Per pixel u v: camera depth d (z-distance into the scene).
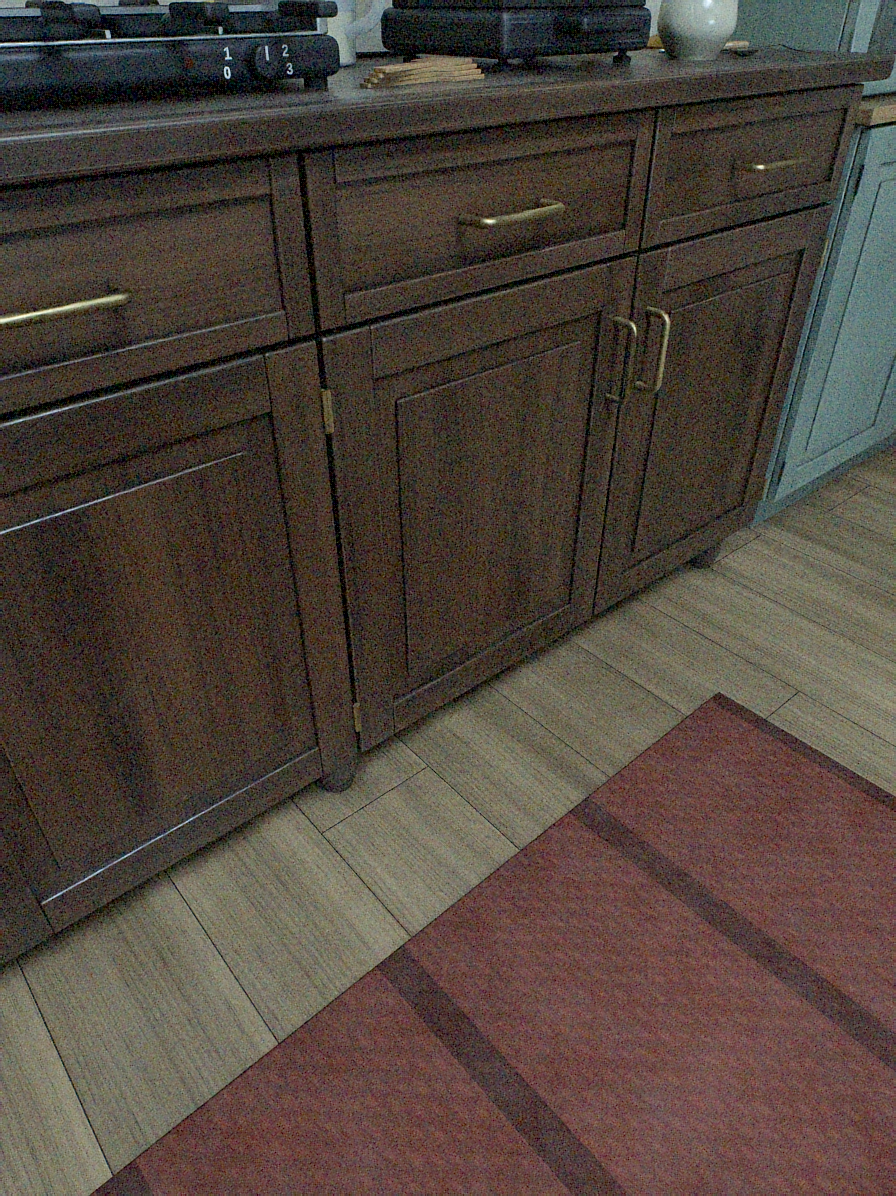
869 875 1.064
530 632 1.228
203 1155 0.811
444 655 1.116
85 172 0.558
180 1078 0.876
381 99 0.676
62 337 0.620
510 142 0.797
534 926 1.008
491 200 0.823
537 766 1.226
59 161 0.545
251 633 0.873
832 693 1.351
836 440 1.760
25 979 0.964
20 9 0.667
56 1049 0.900
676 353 1.145
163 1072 0.881
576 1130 0.828
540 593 1.200
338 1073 0.872
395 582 0.991
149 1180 0.794
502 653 1.204
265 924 1.020
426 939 0.995
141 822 0.894
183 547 0.769
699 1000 0.934
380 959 0.983
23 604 0.692
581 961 0.972
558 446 1.068
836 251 1.397
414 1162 0.805
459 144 0.761
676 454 1.270
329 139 0.658
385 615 0.997
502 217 0.788
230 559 0.810
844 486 1.912
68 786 0.809
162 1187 0.789
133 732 0.831
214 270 0.673
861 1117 0.836
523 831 1.132
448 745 1.261
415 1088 0.860
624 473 1.196
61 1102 0.857
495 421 0.968
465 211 0.808
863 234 1.426
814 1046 0.892
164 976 0.967
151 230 0.627
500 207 0.834
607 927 1.007
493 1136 0.823
